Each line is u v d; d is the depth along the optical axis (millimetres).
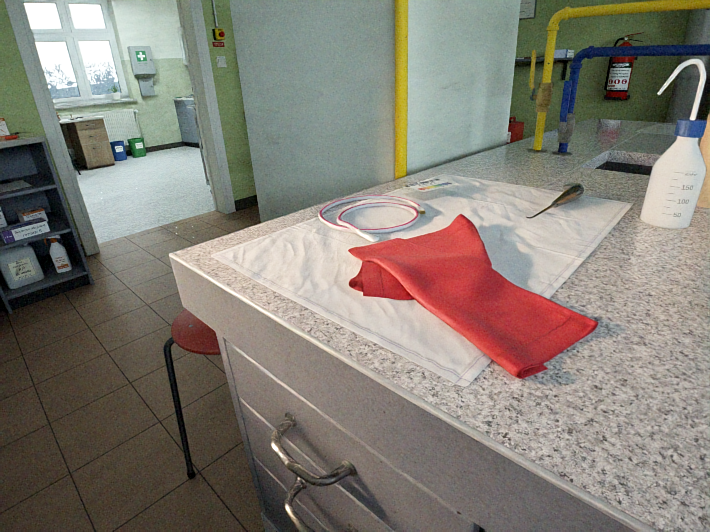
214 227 3264
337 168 1028
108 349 1796
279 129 1138
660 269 412
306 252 491
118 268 2611
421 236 516
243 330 424
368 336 328
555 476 206
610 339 309
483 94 1096
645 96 3063
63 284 2313
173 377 1031
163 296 2234
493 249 475
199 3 2895
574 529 206
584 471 208
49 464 1234
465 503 264
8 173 2363
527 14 3430
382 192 727
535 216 566
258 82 1130
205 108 3205
